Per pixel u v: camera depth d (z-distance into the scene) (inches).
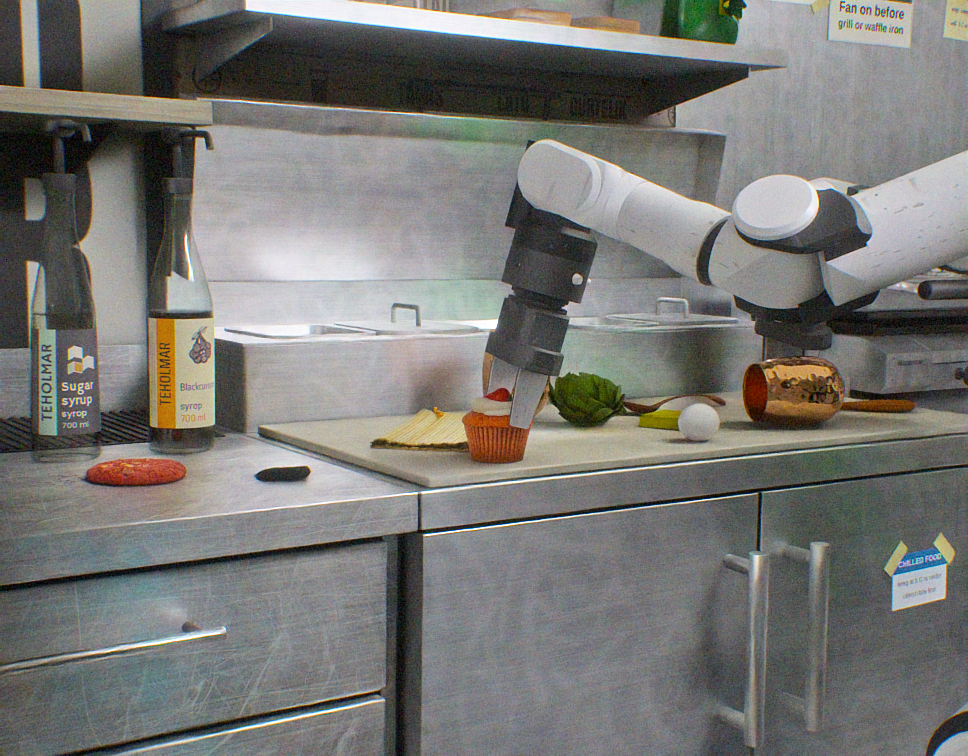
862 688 70.50
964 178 50.07
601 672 60.96
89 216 74.00
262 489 54.76
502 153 85.31
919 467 71.19
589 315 92.24
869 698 70.87
